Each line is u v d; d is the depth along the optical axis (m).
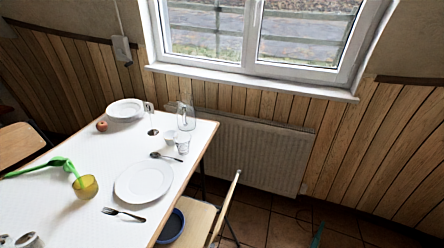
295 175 1.611
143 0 1.419
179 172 1.113
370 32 1.202
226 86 1.502
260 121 1.492
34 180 1.073
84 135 1.327
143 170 1.111
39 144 1.362
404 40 1.109
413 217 1.621
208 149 1.730
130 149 1.239
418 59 1.135
